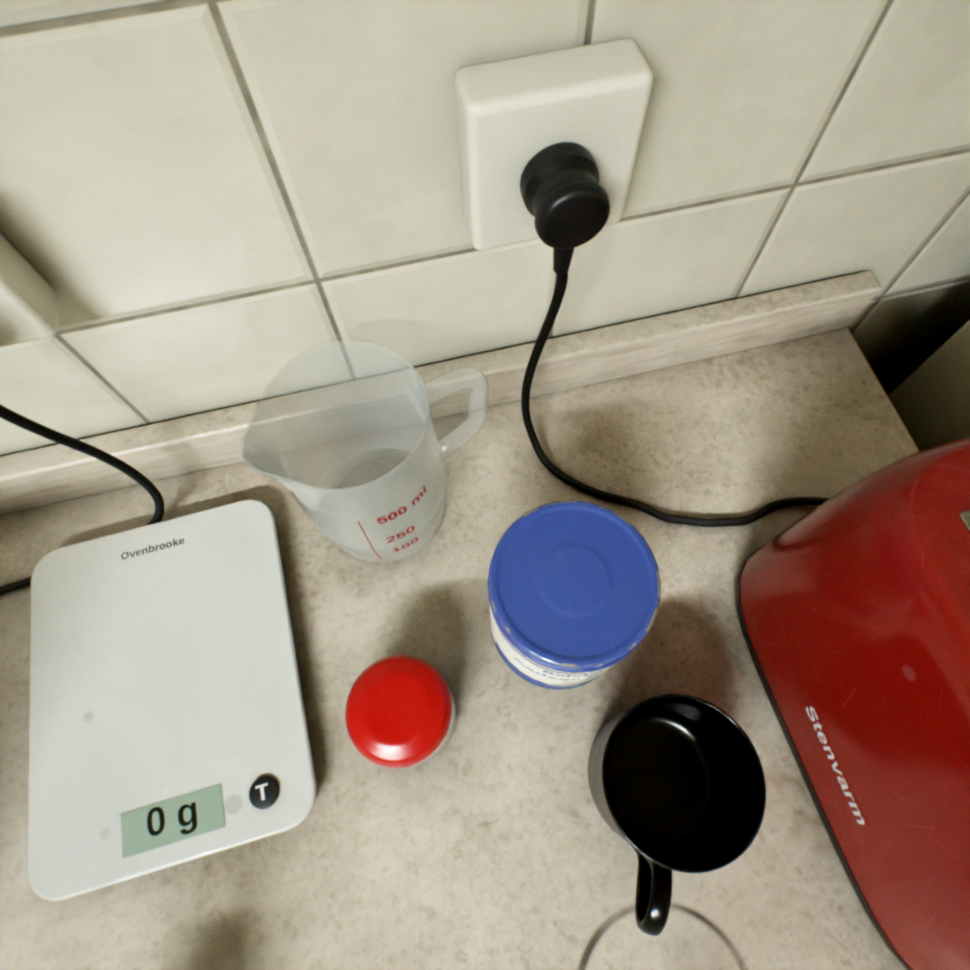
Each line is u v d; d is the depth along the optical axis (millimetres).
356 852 383
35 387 392
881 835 321
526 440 493
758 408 501
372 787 397
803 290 484
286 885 377
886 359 660
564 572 331
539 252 391
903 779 293
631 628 319
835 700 331
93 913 373
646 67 270
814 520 338
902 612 269
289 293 372
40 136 260
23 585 448
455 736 408
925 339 639
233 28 241
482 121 267
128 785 383
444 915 369
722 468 480
